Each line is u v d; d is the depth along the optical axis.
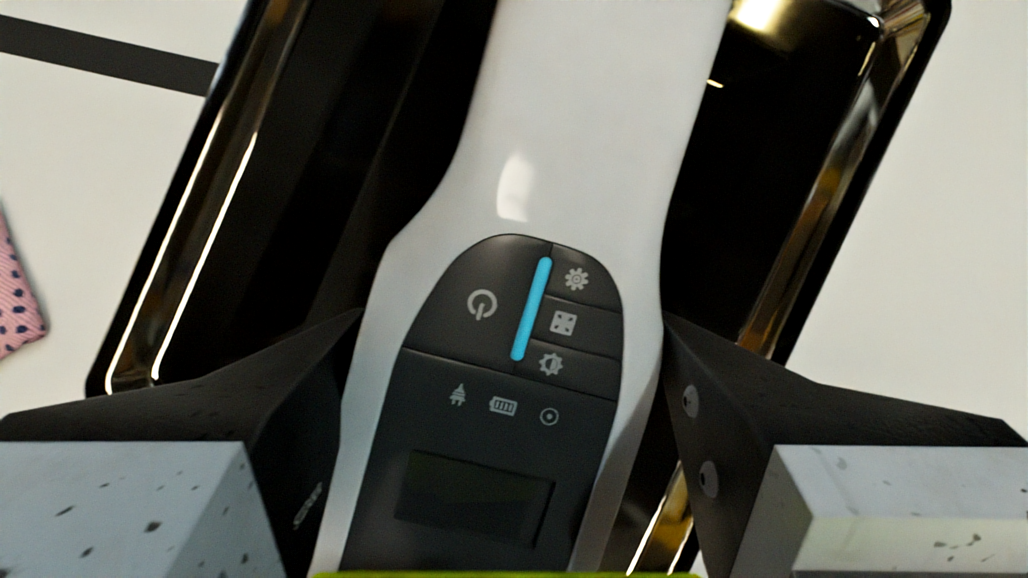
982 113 0.264
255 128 0.262
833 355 0.268
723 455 0.090
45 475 0.068
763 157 0.264
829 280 0.267
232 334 0.266
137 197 0.265
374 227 0.262
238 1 0.262
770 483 0.074
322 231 0.263
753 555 0.080
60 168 0.264
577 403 0.113
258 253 0.265
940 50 0.263
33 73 0.263
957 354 0.268
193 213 0.253
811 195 0.263
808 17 0.262
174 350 0.266
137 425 0.079
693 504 0.105
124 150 0.264
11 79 0.263
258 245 0.265
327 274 0.262
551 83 0.100
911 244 0.266
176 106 0.263
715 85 0.260
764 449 0.076
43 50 0.262
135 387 0.259
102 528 0.062
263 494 0.079
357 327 0.126
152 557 0.059
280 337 0.265
